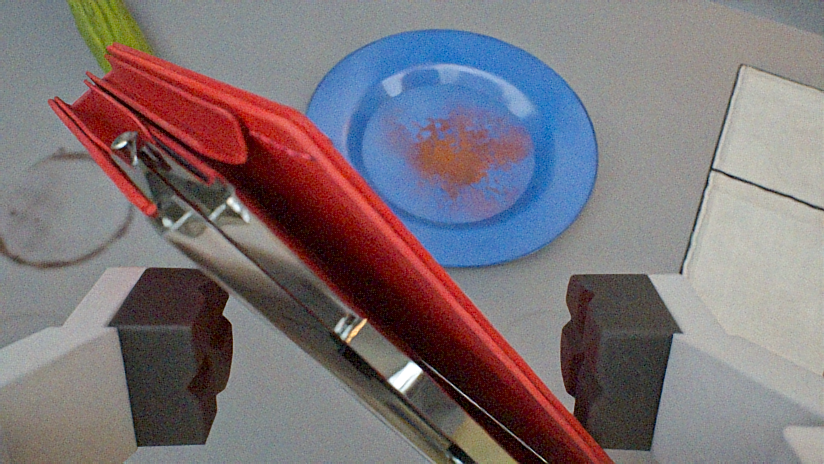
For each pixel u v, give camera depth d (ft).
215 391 0.320
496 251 1.502
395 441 1.351
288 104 1.730
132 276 0.314
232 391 1.373
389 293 0.348
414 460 1.336
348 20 1.885
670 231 1.638
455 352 0.343
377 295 0.408
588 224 1.629
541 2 1.978
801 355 1.506
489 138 1.708
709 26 1.982
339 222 0.264
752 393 0.257
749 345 0.276
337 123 1.643
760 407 0.256
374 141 1.676
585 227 1.624
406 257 0.229
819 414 0.238
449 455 0.288
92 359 0.272
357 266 0.351
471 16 1.930
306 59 1.806
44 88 1.692
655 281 0.321
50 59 1.736
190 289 0.306
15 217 1.519
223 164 0.457
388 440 1.351
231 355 0.349
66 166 1.591
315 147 0.204
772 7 3.198
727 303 1.554
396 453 1.340
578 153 1.652
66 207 1.541
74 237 1.507
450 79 1.777
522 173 1.665
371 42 1.759
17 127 1.631
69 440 0.271
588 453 0.300
